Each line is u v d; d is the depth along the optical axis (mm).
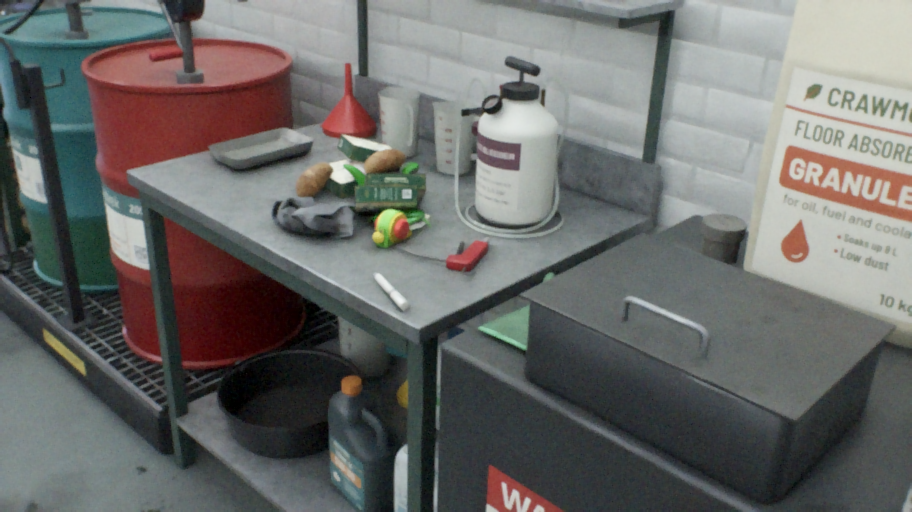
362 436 2076
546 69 2143
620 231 1918
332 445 2150
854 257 1405
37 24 2988
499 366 1327
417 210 1897
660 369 1116
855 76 1339
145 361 2713
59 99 2795
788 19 1699
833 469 1136
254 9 2914
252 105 2431
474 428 1385
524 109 1818
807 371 1088
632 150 2039
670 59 1900
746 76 1792
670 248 1398
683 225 1830
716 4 1792
